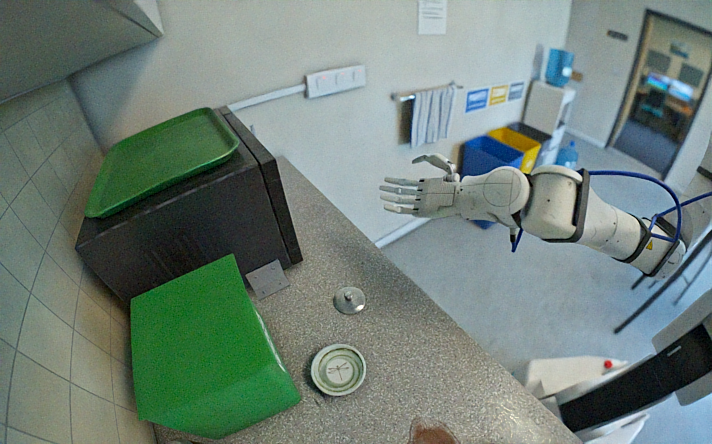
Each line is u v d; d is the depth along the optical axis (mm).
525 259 1696
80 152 503
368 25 969
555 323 1306
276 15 768
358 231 716
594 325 1238
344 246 678
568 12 1752
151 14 273
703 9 1011
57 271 299
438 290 1584
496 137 1982
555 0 1548
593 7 2186
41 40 100
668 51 2993
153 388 238
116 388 313
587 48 2564
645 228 293
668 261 294
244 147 492
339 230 723
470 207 413
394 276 599
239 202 454
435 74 1319
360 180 1437
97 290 405
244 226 486
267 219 508
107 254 343
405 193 546
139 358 265
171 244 412
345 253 660
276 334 503
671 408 704
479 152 1676
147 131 627
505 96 1815
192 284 359
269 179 465
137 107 673
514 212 354
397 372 436
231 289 353
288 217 536
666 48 3003
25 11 50
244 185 442
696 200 254
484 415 357
